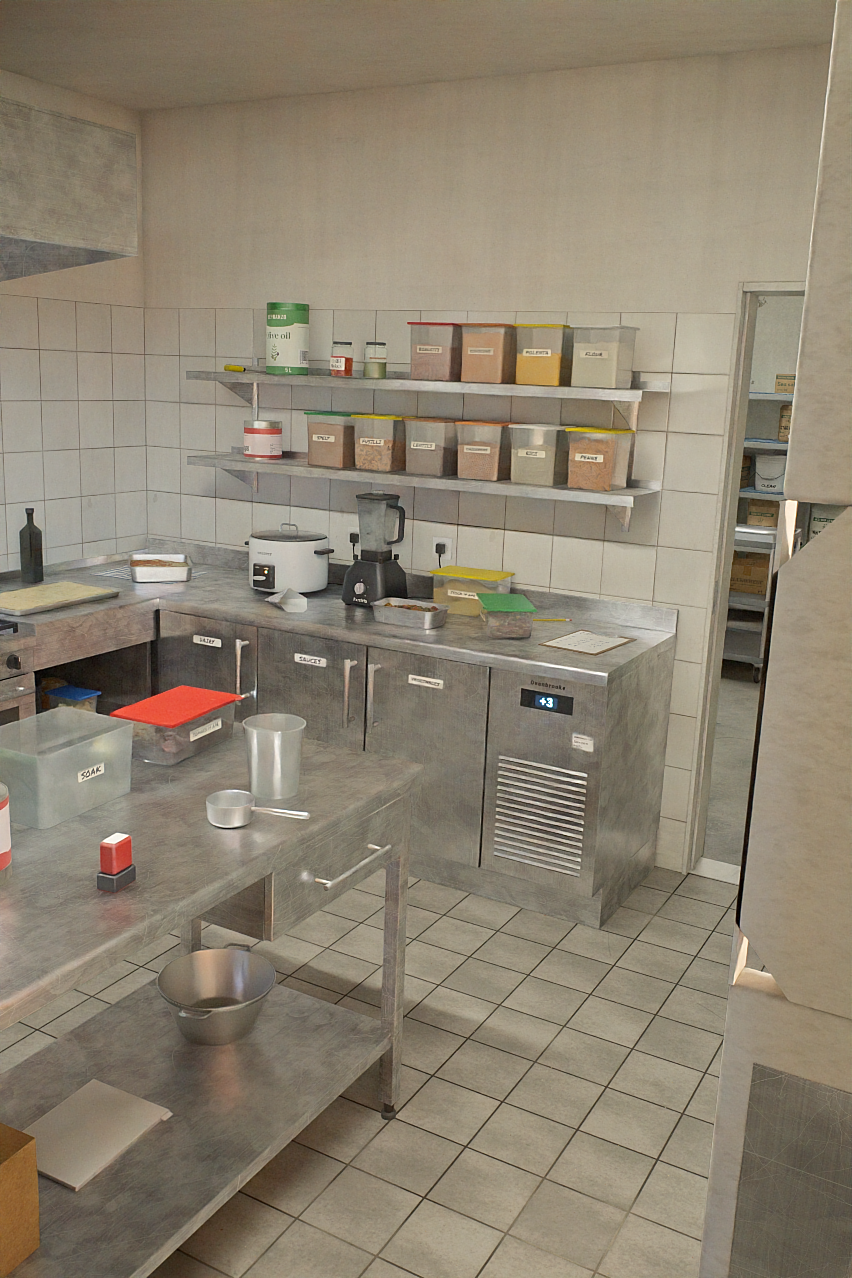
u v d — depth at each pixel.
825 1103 0.870
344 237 4.437
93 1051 2.586
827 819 0.833
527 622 3.850
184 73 4.149
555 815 3.645
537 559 4.273
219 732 2.670
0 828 1.895
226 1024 2.592
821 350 0.778
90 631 4.043
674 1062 3.033
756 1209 0.915
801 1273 0.905
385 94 4.245
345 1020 2.748
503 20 3.385
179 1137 2.310
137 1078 2.495
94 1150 2.249
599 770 3.542
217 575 4.804
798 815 0.843
